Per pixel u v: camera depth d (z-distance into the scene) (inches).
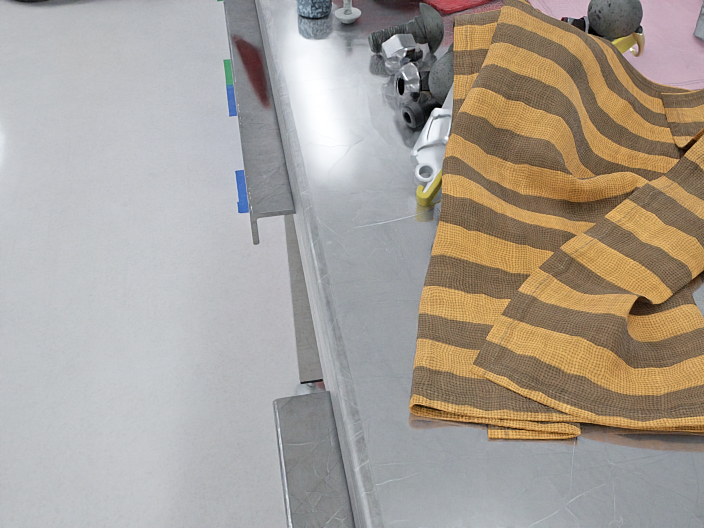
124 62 88.04
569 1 22.73
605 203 15.63
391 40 19.33
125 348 56.71
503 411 12.04
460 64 16.73
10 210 68.80
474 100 15.79
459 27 17.02
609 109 17.48
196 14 96.63
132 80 85.07
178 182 71.35
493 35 16.52
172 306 59.73
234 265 62.98
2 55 89.67
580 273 14.01
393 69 19.33
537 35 16.55
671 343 12.97
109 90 83.60
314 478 13.77
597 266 14.04
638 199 14.89
